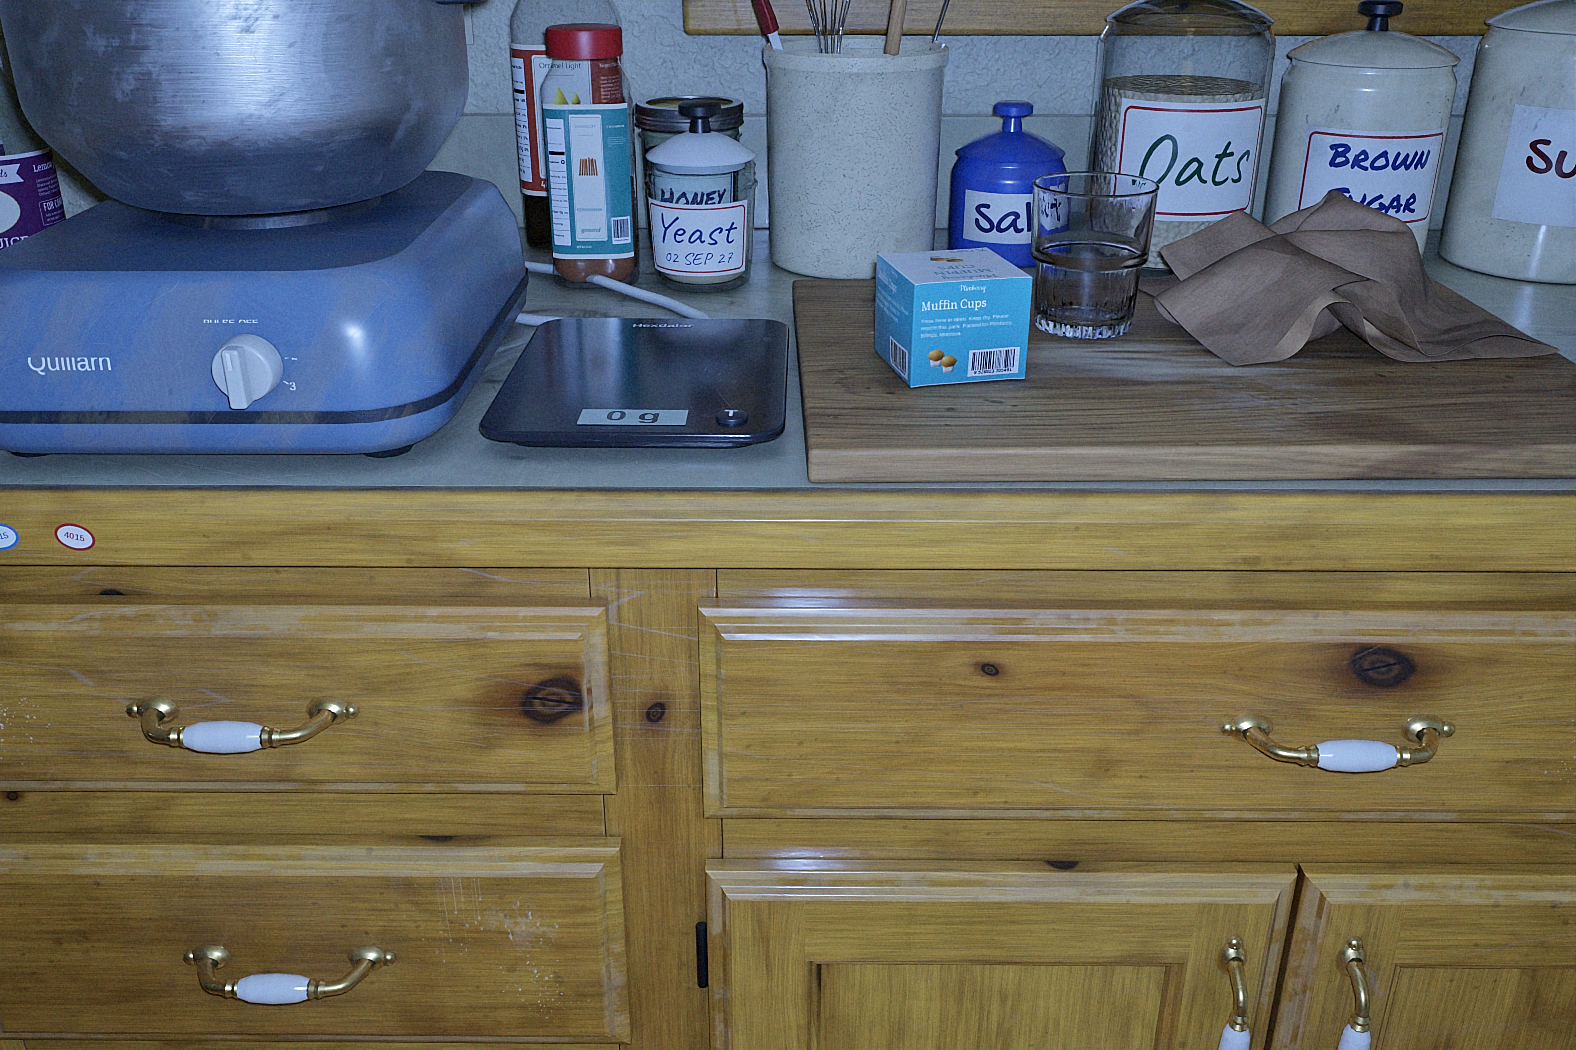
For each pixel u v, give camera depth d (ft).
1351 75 3.517
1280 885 2.743
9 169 3.788
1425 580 2.512
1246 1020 2.730
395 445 2.501
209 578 2.535
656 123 3.708
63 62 2.409
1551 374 2.777
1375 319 2.905
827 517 2.393
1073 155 4.110
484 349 2.803
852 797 2.642
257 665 2.534
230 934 2.796
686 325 3.098
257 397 2.367
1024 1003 2.887
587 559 2.427
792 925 2.772
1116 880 2.744
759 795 2.642
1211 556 2.412
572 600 2.528
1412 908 2.739
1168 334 3.019
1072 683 2.532
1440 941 2.773
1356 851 2.764
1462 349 2.903
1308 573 2.508
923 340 2.658
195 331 2.383
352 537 2.414
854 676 2.531
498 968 2.826
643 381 2.759
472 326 2.731
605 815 2.747
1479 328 2.926
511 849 2.732
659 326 3.091
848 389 2.696
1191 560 2.416
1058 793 2.634
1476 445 2.434
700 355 2.909
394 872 2.731
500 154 4.125
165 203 2.582
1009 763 2.606
